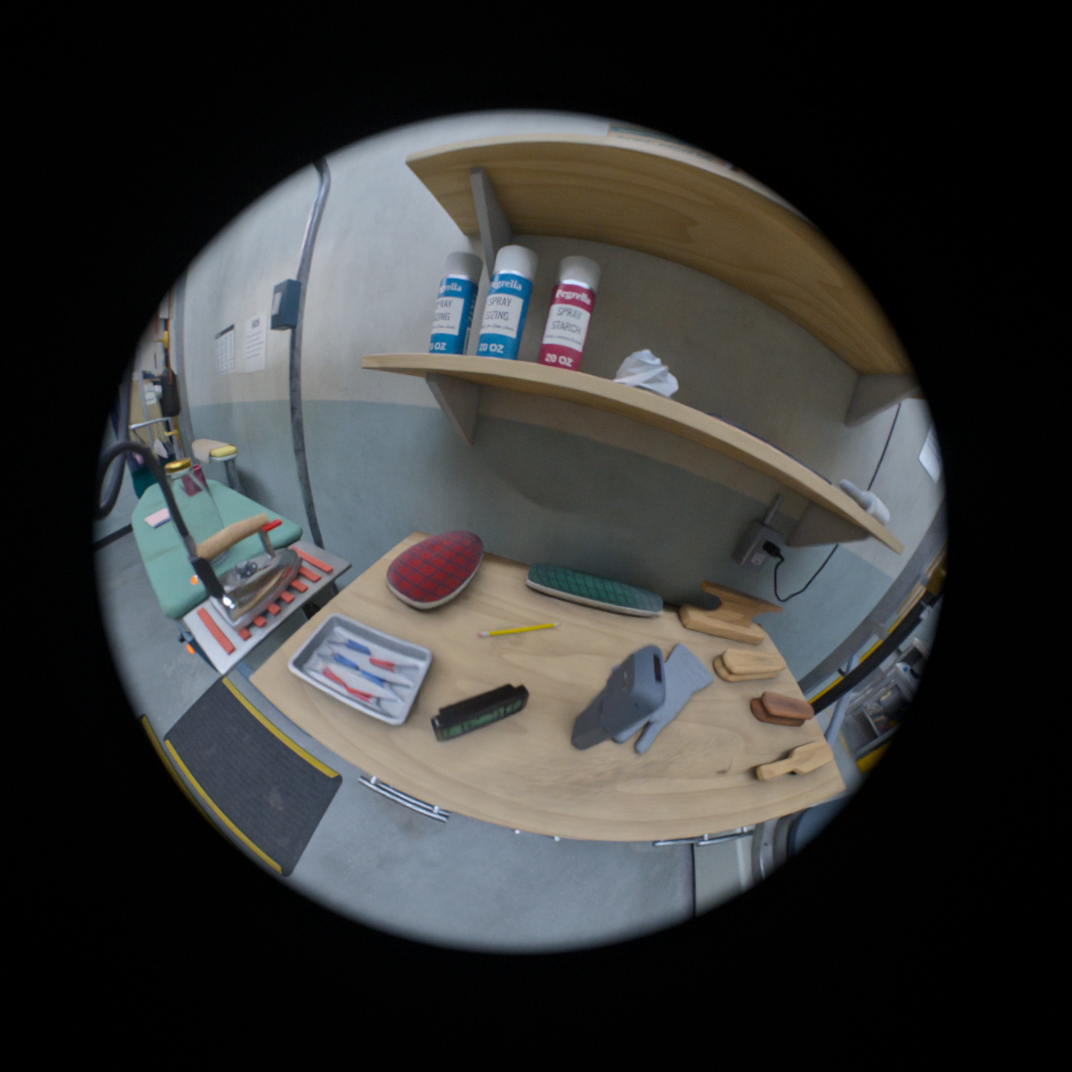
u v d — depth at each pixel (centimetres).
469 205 19.8
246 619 25.5
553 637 42.6
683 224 15.2
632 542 52.7
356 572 83.3
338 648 30.1
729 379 32.2
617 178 11.2
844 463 28.9
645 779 21.2
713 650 43.5
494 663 35.7
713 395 34.6
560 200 17.4
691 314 28.7
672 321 30.4
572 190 15.0
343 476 63.1
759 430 34.3
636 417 34.3
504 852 44.8
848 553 36.1
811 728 22.7
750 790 16.6
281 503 78.6
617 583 49.9
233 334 44.6
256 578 28.6
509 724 27.4
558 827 16.1
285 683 22.3
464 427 43.2
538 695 32.0
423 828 47.6
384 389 48.3
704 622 47.0
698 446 39.8
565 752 24.7
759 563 41.5
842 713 32.6
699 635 47.6
